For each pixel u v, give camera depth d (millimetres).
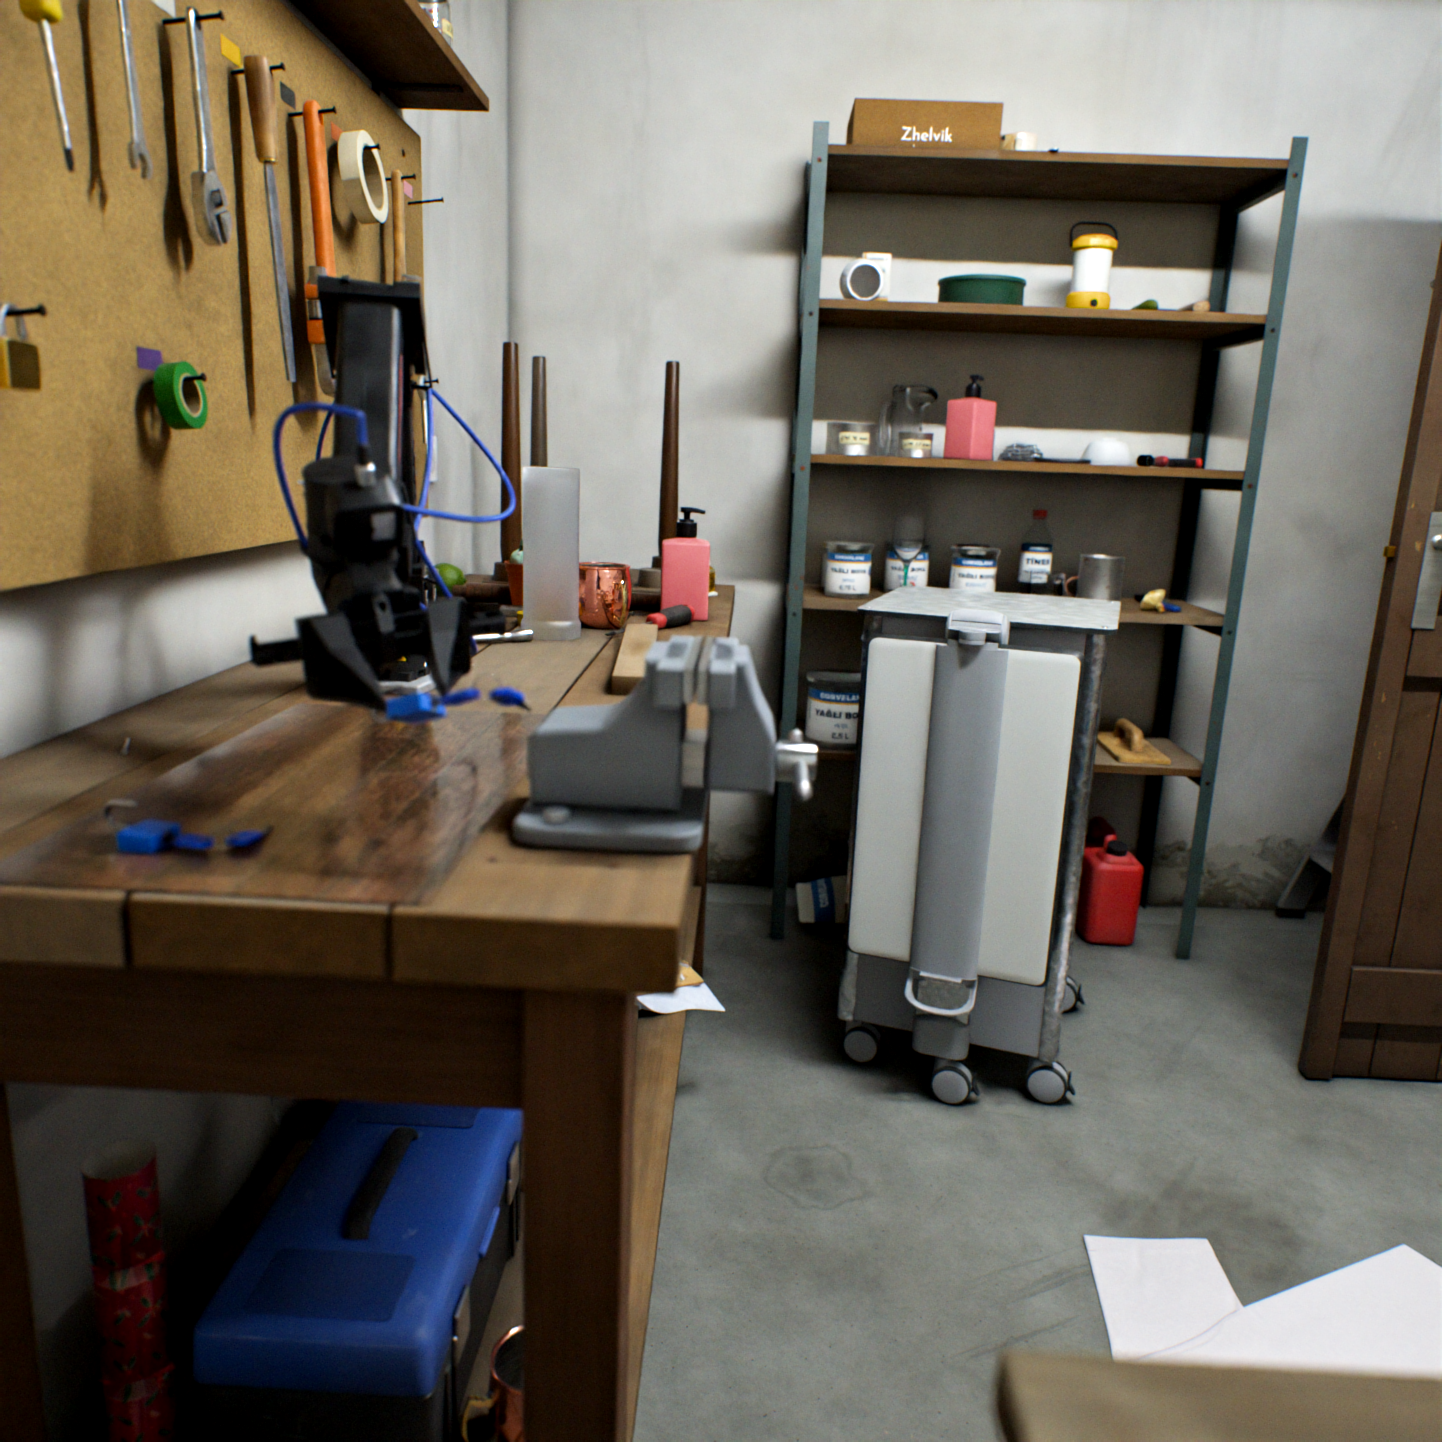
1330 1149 1927
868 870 1949
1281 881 2969
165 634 1174
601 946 642
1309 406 2696
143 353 1041
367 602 769
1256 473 2406
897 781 1898
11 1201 827
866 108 2329
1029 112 2571
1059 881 1844
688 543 1801
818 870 3006
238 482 1245
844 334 2694
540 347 2725
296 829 768
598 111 2601
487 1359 1135
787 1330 1478
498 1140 1202
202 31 1058
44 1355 1019
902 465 2431
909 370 2708
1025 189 2521
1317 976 2118
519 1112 1285
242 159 1220
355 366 935
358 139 1448
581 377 2737
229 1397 942
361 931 647
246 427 1258
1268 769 2901
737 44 2559
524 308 2705
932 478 2764
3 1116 813
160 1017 749
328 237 1358
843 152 2294
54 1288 1030
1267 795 2917
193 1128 1285
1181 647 2837
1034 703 1793
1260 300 2645
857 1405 1365
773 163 2614
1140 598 2711
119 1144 967
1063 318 2375
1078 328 2529
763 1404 1361
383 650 765
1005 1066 2154
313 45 1394
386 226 1692
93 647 1046
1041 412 2720
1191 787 2919
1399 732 1999
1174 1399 398
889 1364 1429
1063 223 2622
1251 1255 1656
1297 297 2641
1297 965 2655
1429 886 2063
